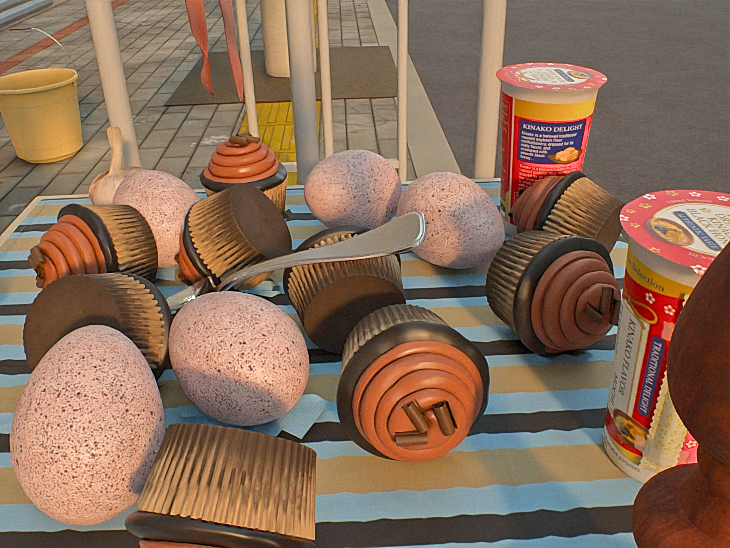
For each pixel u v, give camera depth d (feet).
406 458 0.879
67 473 0.778
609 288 1.045
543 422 1.024
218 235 1.237
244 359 0.928
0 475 0.949
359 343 0.914
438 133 7.754
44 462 0.778
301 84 1.950
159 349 1.056
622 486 0.910
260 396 0.935
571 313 1.052
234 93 9.419
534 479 0.926
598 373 1.121
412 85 9.590
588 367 1.135
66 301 0.997
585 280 1.054
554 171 1.425
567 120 1.363
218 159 1.562
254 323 0.956
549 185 1.334
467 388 0.875
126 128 2.001
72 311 0.993
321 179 1.424
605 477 0.925
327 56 4.733
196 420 1.045
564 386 1.095
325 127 4.991
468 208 1.310
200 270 1.248
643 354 0.823
